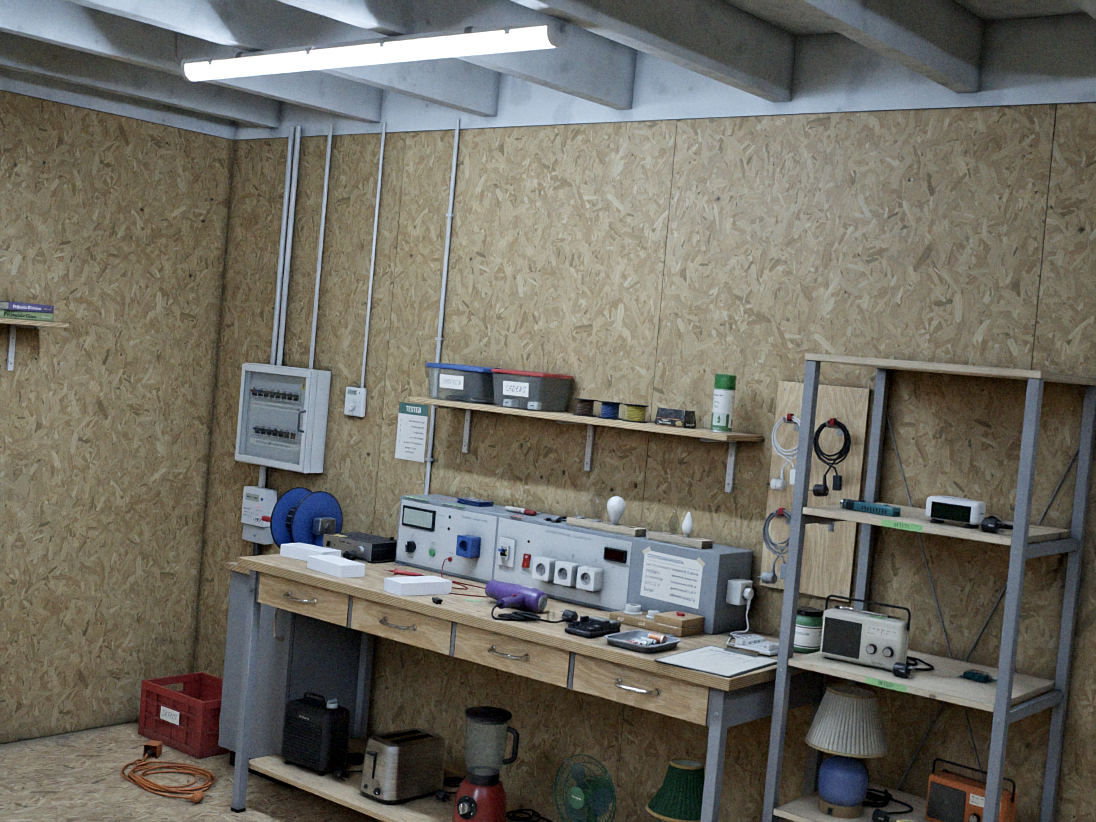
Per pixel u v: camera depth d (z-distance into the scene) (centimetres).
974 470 383.2
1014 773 373.7
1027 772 371.5
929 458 391.4
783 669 366.7
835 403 408.9
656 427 424.3
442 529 478.9
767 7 391.1
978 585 381.5
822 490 402.9
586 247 469.4
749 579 424.4
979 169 384.5
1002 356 379.1
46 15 421.5
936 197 392.2
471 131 503.6
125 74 511.5
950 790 361.1
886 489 399.3
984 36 383.9
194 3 392.9
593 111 468.4
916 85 396.1
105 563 557.7
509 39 350.3
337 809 491.2
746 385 429.2
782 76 416.6
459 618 411.9
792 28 412.2
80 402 542.4
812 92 416.9
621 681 378.9
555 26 341.4
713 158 438.9
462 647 415.7
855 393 404.9
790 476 410.7
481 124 499.8
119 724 570.0
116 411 555.4
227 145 585.5
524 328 485.4
